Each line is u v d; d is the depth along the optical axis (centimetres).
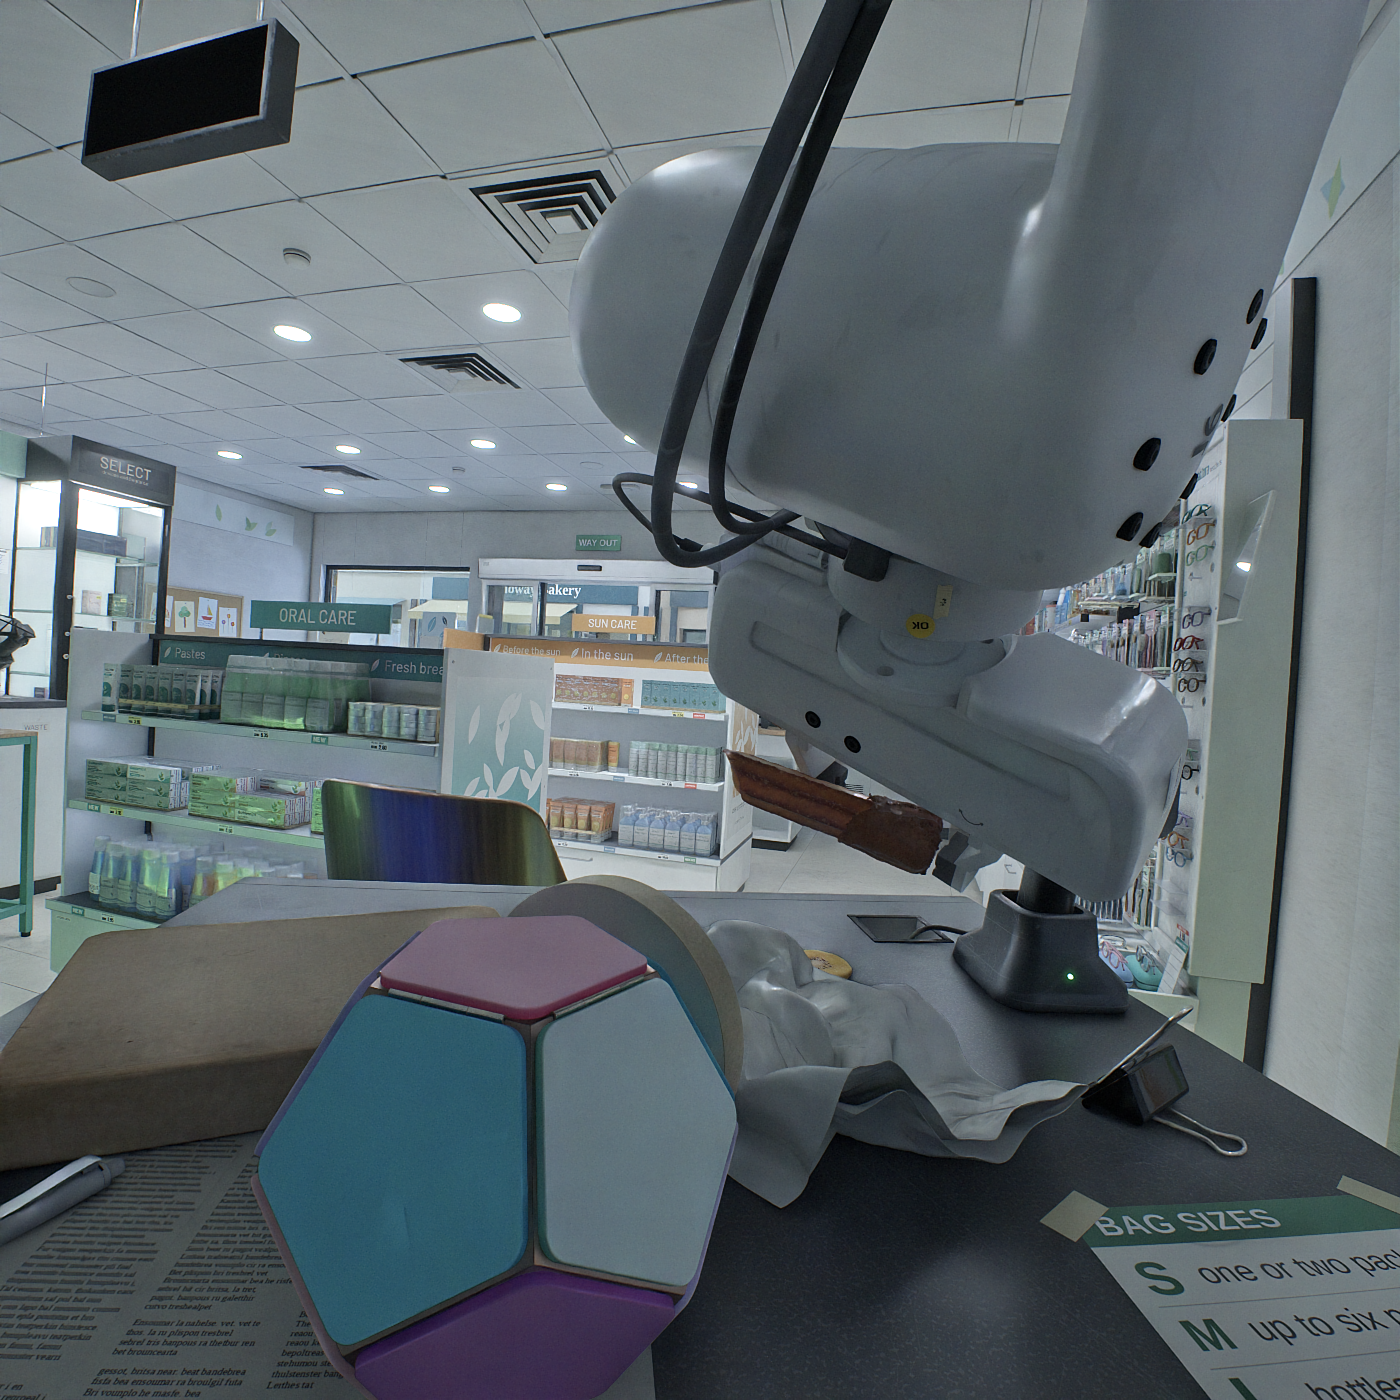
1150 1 7.6
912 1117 29.5
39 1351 19.2
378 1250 16.2
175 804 239.3
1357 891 162.8
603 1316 17.0
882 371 12.1
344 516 860.8
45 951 278.1
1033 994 47.0
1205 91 8.1
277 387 467.8
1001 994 48.0
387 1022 18.6
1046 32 181.6
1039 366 10.2
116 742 262.6
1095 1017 46.9
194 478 719.3
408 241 296.5
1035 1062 40.6
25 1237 23.2
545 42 195.4
